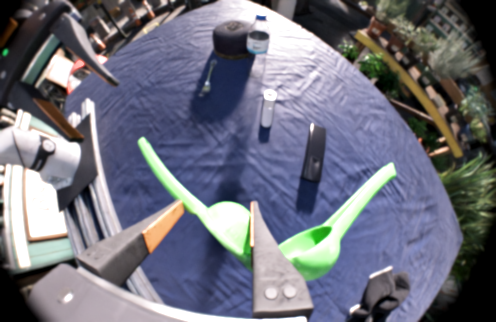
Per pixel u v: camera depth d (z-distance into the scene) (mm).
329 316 217
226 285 268
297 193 327
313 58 461
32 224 463
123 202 337
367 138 358
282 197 327
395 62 584
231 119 395
